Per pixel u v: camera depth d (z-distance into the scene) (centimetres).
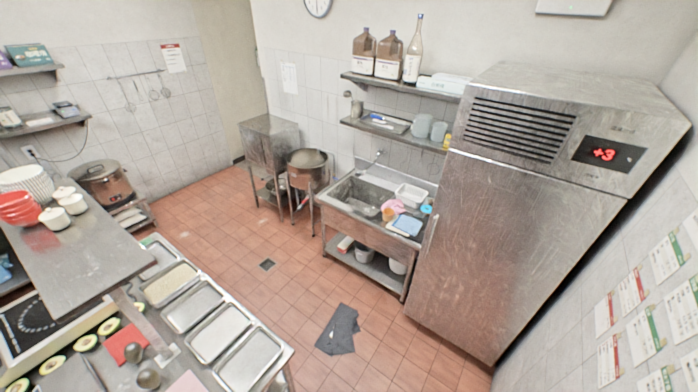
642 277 84.3
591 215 110.6
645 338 72.3
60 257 102.0
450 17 169.9
